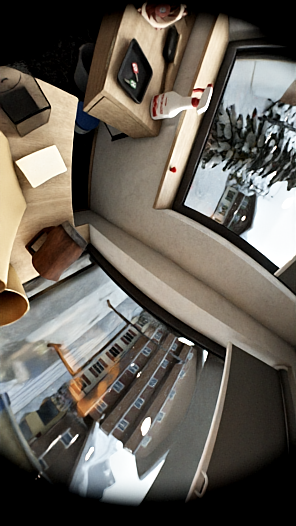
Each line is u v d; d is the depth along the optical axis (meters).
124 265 0.590
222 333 0.338
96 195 0.788
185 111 0.164
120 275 0.646
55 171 0.133
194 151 0.372
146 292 0.568
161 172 0.395
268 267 0.361
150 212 0.539
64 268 0.233
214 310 0.370
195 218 0.576
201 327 0.413
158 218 0.526
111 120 0.195
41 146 0.081
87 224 0.687
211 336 0.392
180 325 0.463
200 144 0.330
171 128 0.246
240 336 0.274
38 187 0.132
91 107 0.116
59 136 0.093
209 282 0.483
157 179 0.425
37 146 0.075
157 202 0.470
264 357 0.195
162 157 0.350
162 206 0.535
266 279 0.271
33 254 0.176
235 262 0.359
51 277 0.202
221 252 0.390
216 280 0.452
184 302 0.416
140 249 0.600
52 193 0.172
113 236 0.636
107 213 0.784
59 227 0.201
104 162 0.561
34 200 0.140
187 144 0.319
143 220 0.591
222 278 0.427
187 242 0.482
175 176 0.440
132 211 0.613
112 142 0.436
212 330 0.373
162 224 0.527
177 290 0.427
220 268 0.418
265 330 0.277
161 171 0.392
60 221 0.240
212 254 0.422
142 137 0.329
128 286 0.597
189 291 0.437
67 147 0.125
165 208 0.579
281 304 0.227
